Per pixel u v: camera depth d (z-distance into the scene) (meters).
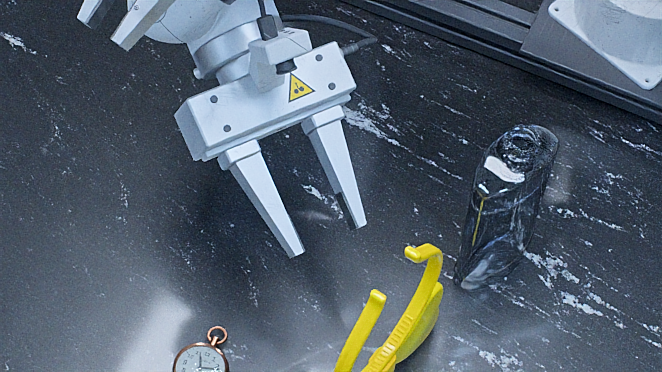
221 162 1.120
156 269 1.228
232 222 1.256
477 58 1.365
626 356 1.200
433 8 1.345
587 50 1.318
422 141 1.311
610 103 1.340
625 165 1.306
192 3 1.051
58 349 1.182
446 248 1.251
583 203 1.282
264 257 1.239
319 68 1.126
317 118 1.129
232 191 1.274
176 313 1.206
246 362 1.184
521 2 1.406
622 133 1.325
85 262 1.229
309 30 1.376
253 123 1.100
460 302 1.223
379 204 1.273
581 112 1.336
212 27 1.095
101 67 1.342
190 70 1.344
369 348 1.196
